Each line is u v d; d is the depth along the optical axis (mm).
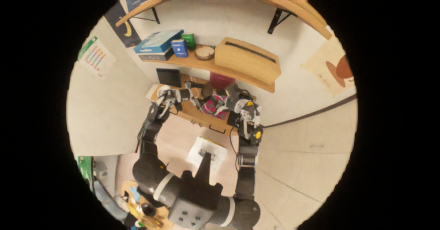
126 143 931
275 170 655
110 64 429
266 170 796
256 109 230
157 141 1283
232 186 1047
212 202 124
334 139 176
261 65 238
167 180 151
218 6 173
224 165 1176
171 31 303
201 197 132
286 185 406
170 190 133
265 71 251
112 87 561
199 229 72
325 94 243
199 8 192
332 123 223
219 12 199
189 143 1289
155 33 321
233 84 252
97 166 543
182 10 204
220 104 332
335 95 179
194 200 114
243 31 254
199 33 325
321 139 292
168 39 269
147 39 300
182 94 335
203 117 606
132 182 456
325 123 289
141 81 988
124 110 830
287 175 467
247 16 183
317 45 111
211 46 363
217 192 172
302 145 469
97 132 424
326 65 135
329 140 216
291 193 303
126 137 927
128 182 446
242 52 248
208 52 327
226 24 247
